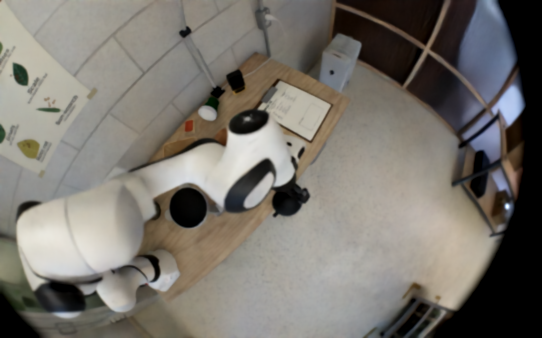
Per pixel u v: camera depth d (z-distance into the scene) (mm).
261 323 892
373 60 1692
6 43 148
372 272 876
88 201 151
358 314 682
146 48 561
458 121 1072
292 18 1108
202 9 625
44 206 115
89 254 114
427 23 795
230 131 288
